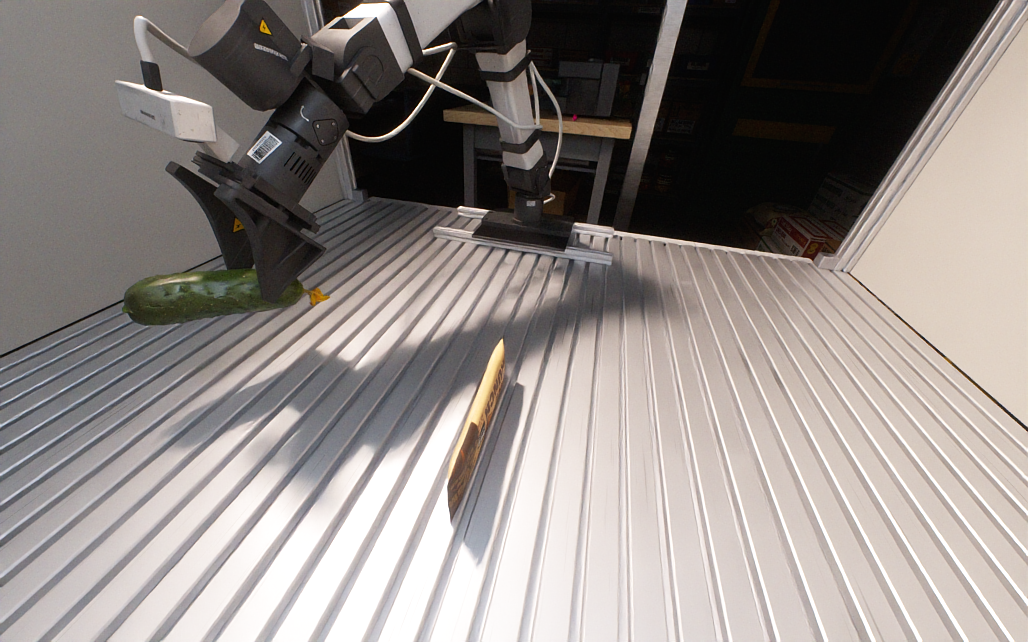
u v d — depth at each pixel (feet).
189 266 2.002
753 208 6.626
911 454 1.246
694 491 1.126
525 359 1.535
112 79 1.552
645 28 10.351
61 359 1.414
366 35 1.115
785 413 1.361
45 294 1.479
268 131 1.073
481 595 0.877
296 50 1.024
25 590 0.809
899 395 1.474
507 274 2.151
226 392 1.306
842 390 1.480
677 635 0.818
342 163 2.932
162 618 0.782
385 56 1.189
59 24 1.378
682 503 1.053
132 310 1.028
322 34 1.161
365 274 2.062
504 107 1.888
